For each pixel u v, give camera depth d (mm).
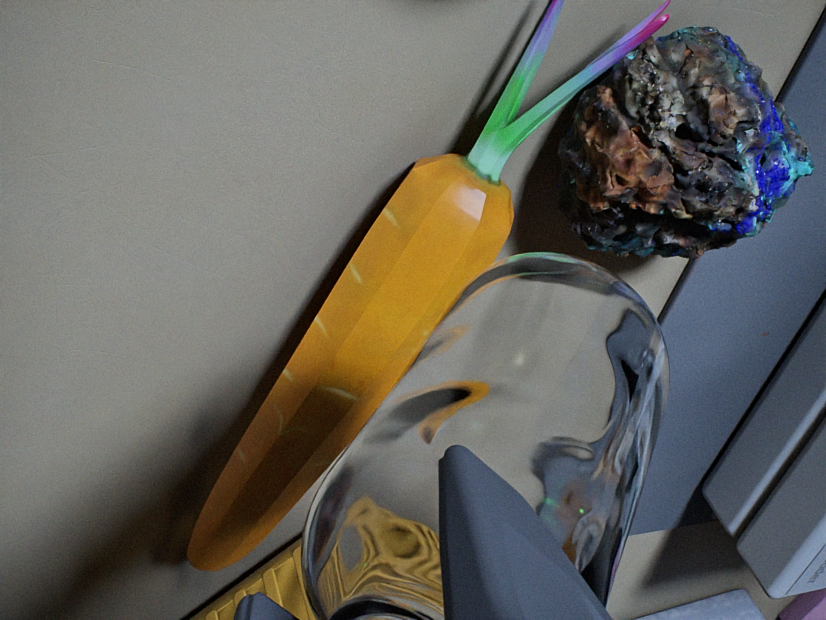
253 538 314
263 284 291
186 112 247
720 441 428
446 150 282
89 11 223
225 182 264
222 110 250
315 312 305
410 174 268
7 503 312
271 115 256
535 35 253
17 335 273
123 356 290
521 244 316
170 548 354
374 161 276
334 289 282
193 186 261
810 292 380
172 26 232
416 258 267
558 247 322
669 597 517
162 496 335
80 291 271
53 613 355
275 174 268
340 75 255
